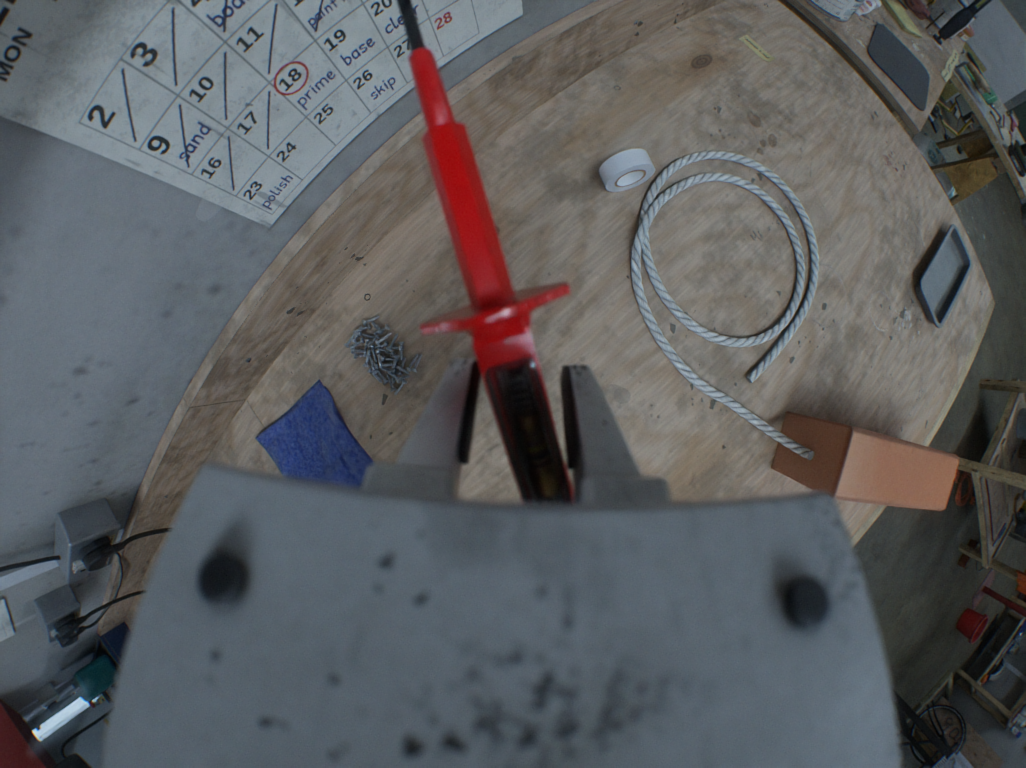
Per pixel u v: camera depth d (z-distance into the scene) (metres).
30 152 0.055
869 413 0.336
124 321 0.192
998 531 0.729
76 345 0.157
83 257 0.127
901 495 0.231
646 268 0.355
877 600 1.141
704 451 0.364
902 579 1.116
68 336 0.146
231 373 0.350
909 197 0.306
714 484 0.364
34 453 0.150
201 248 0.218
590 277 0.368
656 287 0.354
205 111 0.135
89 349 0.172
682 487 0.368
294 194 0.253
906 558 1.113
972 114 0.379
